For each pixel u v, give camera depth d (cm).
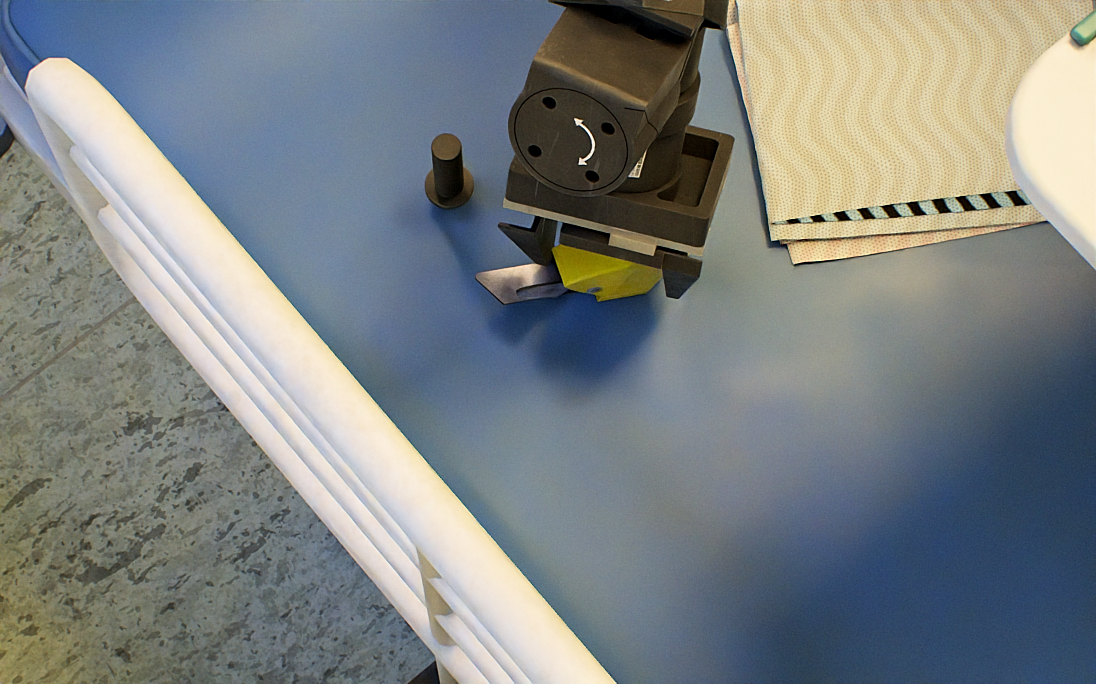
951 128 137.5
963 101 138.0
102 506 191.6
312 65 139.9
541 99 110.9
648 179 121.3
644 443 133.4
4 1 141.9
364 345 135.1
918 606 130.8
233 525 191.2
